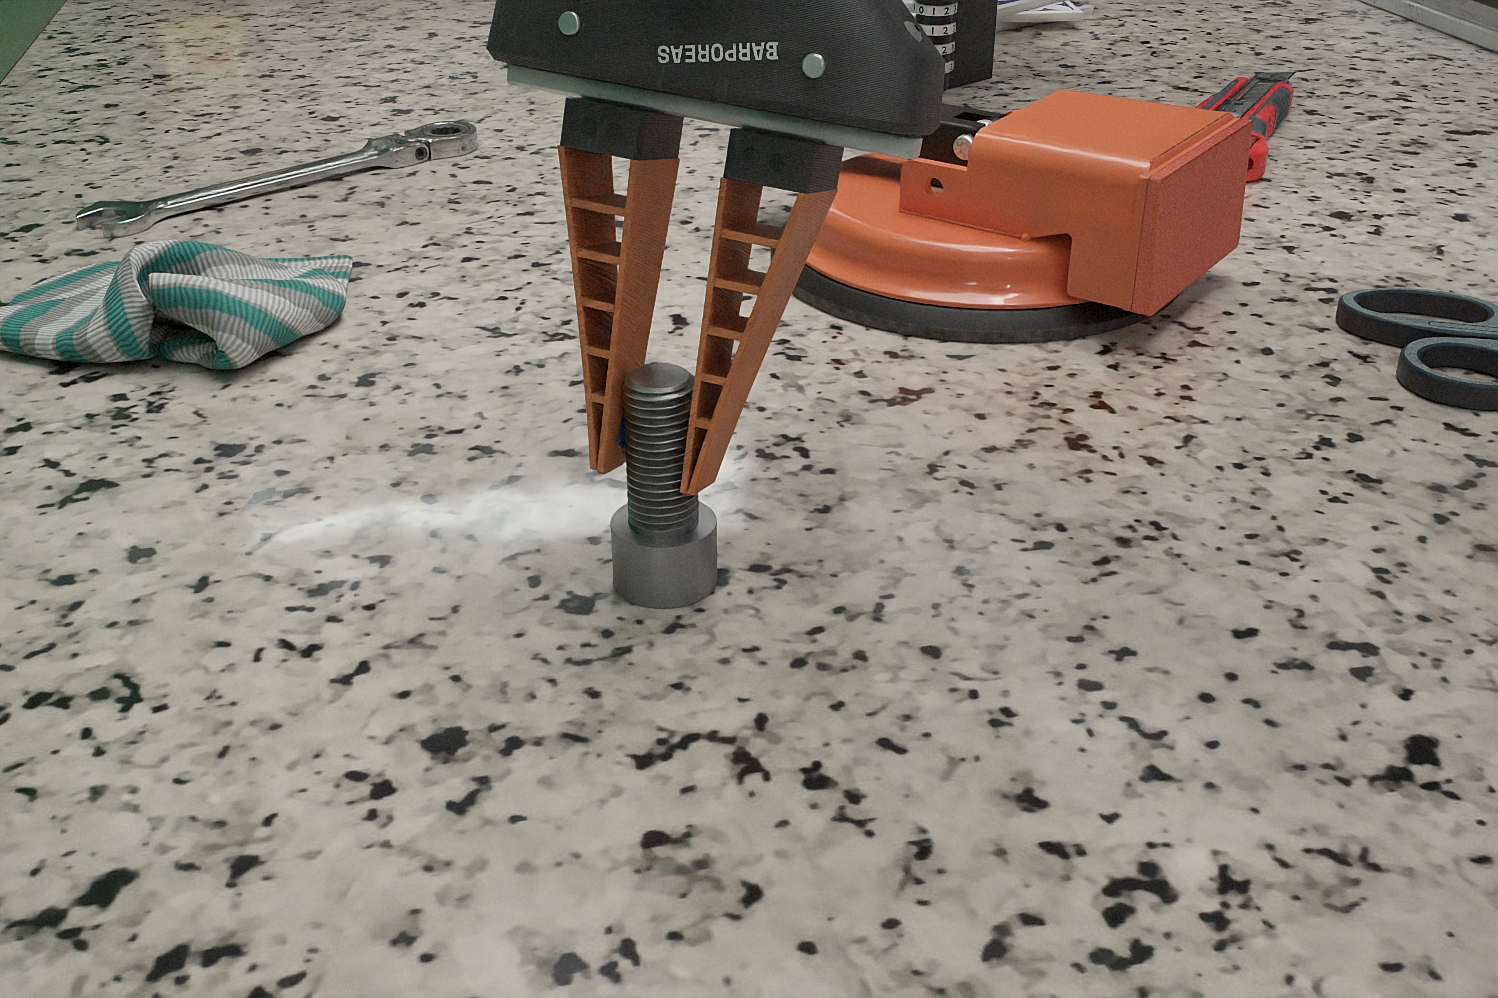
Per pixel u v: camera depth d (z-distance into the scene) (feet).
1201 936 1.080
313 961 1.060
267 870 1.137
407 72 3.167
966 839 1.166
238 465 1.685
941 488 1.640
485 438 1.741
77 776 1.230
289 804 1.201
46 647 1.385
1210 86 3.069
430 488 1.640
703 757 1.250
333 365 1.913
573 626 1.414
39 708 1.307
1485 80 3.109
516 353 1.945
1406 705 1.310
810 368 1.905
